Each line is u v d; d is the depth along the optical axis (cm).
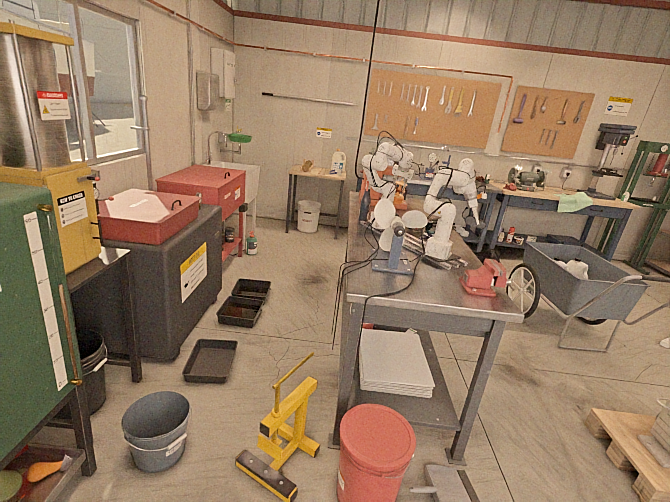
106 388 211.9
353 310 163.6
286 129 489.2
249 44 455.5
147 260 205.3
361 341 228.5
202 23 362.5
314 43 451.7
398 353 221.3
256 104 479.9
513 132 474.9
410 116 473.8
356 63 457.2
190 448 182.7
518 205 444.8
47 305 125.4
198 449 182.6
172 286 216.5
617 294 282.2
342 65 458.7
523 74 453.1
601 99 459.0
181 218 228.2
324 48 453.0
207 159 398.8
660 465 190.5
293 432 188.8
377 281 170.9
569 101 456.6
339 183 511.5
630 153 479.9
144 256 204.5
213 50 389.4
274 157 503.1
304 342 271.3
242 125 490.1
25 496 142.7
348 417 163.0
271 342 267.0
